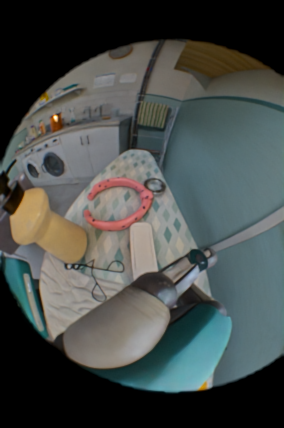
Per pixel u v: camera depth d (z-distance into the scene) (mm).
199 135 462
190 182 577
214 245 326
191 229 537
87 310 78
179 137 824
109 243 155
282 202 131
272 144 125
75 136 535
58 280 79
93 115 673
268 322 73
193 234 512
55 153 554
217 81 185
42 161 495
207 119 367
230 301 215
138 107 778
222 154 309
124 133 873
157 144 1376
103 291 109
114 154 900
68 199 948
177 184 812
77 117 566
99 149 789
